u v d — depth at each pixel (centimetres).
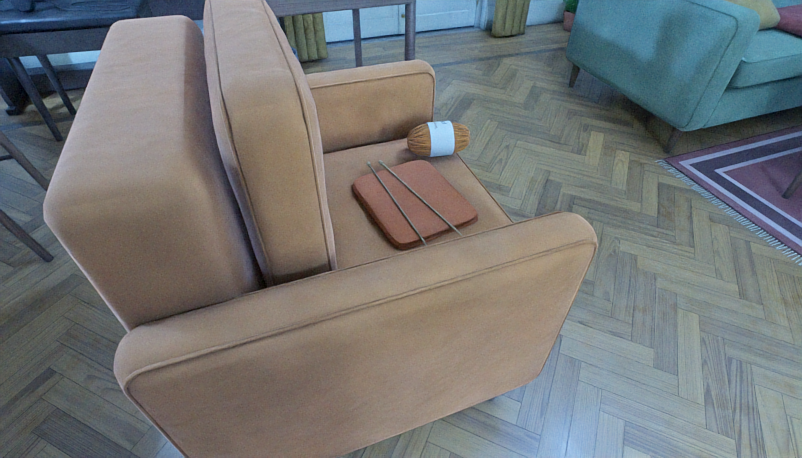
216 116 46.8
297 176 49.6
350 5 103.9
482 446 97.8
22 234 127.8
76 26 162.3
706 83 161.3
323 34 248.4
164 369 48.6
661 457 96.6
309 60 254.5
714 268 139.5
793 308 128.1
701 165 182.2
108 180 42.2
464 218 87.4
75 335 117.1
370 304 54.9
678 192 169.0
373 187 94.3
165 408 51.9
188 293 51.4
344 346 56.7
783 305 128.8
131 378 47.7
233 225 54.4
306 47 250.0
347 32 277.3
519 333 73.6
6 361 111.2
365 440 79.6
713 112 174.5
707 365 113.7
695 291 132.3
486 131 200.5
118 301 48.7
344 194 95.1
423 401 77.4
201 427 57.2
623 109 219.4
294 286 55.8
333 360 57.8
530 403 105.5
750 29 147.8
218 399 54.5
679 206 162.6
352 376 62.5
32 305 124.2
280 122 45.1
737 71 162.7
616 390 108.2
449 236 85.2
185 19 78.5
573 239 63.9
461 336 66.5
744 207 161.9
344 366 59.8
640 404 105.6
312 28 243.4
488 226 87.9
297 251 57.1
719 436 100.3
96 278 45.9
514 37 293.4
